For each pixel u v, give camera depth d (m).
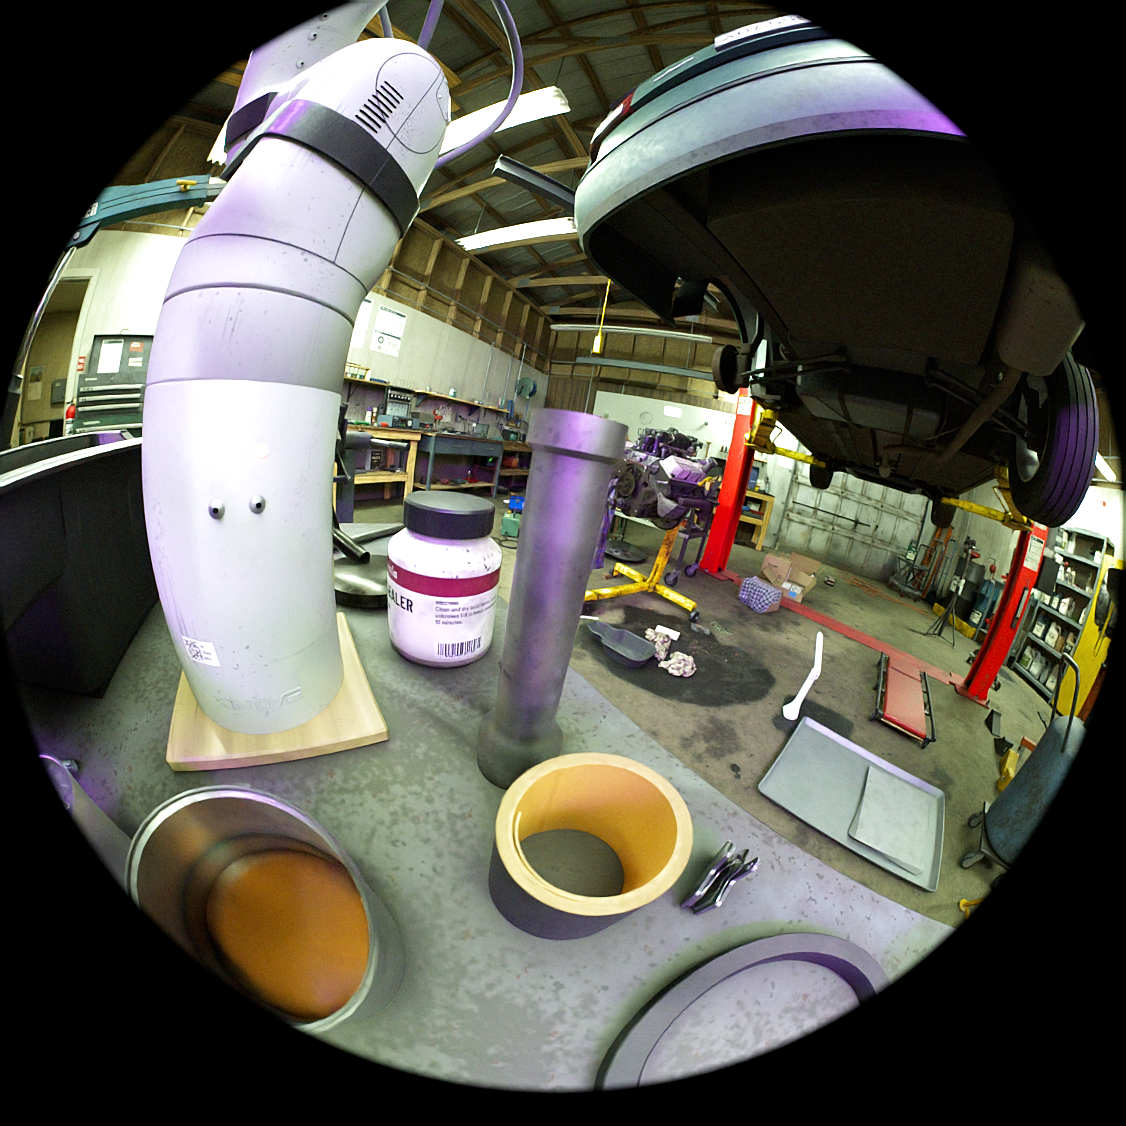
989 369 0.431
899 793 0.569
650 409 5.999
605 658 1.565
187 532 0.064
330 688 0.126
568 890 0.072
